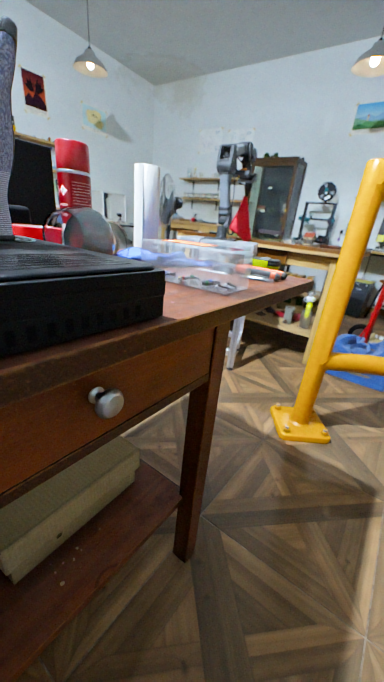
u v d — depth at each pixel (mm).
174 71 4171
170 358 406
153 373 386
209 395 543
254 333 2562
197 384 497
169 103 4612
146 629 641
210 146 4419
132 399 368
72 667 577
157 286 280
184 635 638
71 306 213
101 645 610
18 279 182
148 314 283
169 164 4936
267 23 3029
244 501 968
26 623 450
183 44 3540
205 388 537
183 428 1281
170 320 299
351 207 3590
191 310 341
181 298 390
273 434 1305
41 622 453
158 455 1119
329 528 908
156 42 3565
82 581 509
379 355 1709
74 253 295
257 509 945
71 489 552
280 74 3623
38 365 191
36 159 832
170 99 4582
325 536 883
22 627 446
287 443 1258
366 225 955
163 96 4638
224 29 3195
